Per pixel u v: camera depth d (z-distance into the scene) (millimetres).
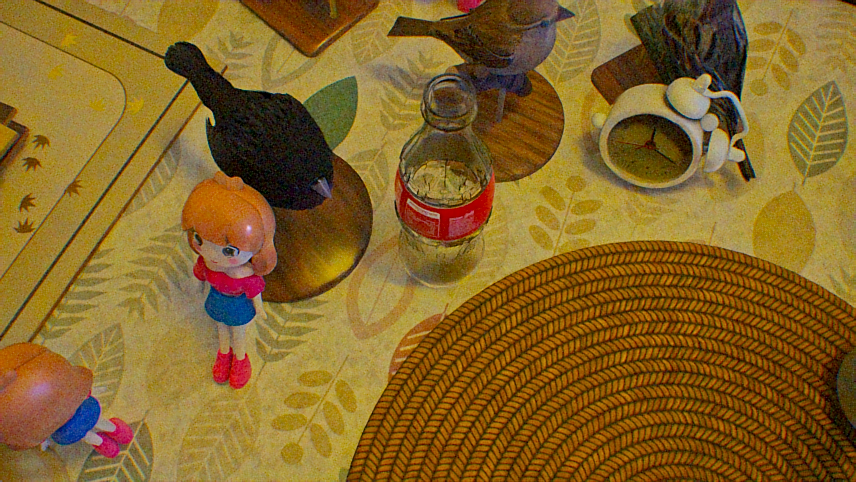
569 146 540
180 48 436
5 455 435
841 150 539
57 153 532
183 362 484
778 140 542
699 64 470
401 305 498
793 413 468
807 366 479
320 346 488
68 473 458
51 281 498
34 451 452
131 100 548
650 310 492
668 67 518
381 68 563
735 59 475
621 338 485
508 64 448
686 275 501
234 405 474
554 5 430
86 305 497
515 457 459
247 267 409
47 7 578
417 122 547
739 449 459
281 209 516
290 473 459
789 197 526
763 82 559
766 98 554
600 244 513
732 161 491
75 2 580
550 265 502
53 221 514
